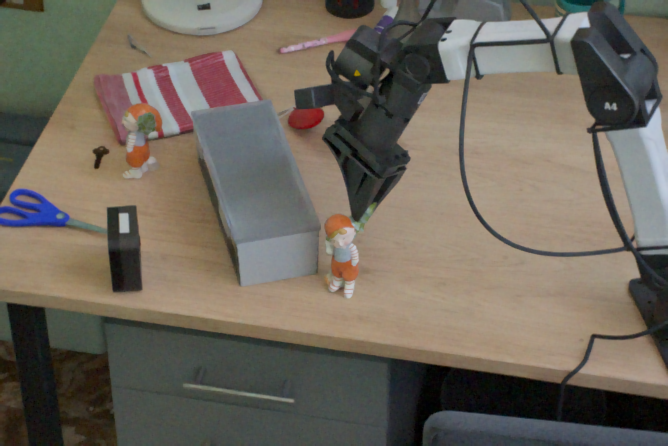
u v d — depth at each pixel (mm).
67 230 2543
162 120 2722
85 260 2493
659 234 2259
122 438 2754
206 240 2525
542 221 2556
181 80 2807
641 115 2157
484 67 2220
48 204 2571
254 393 2574
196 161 2665
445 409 2966
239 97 2765
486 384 3050
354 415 2615
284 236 2410
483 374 3035
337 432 2645
